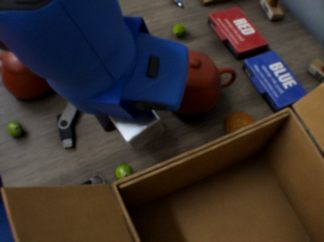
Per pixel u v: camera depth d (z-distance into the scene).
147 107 0.293
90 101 0.265
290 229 0.374
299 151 0.337
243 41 0.506
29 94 0.422
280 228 0.375
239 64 0.507
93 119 0.440
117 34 0.220
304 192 0.351
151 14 0.553
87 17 0.180
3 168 0.394
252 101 0.473
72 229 0.216
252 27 0.525
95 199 0.253
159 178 0.306
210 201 0.389
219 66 0.502
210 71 0.406
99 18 0.190
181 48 0.290
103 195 0.263
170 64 0.283
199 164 0.328
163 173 0.298
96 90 0.254
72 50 0.191
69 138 0.415
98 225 0.237
